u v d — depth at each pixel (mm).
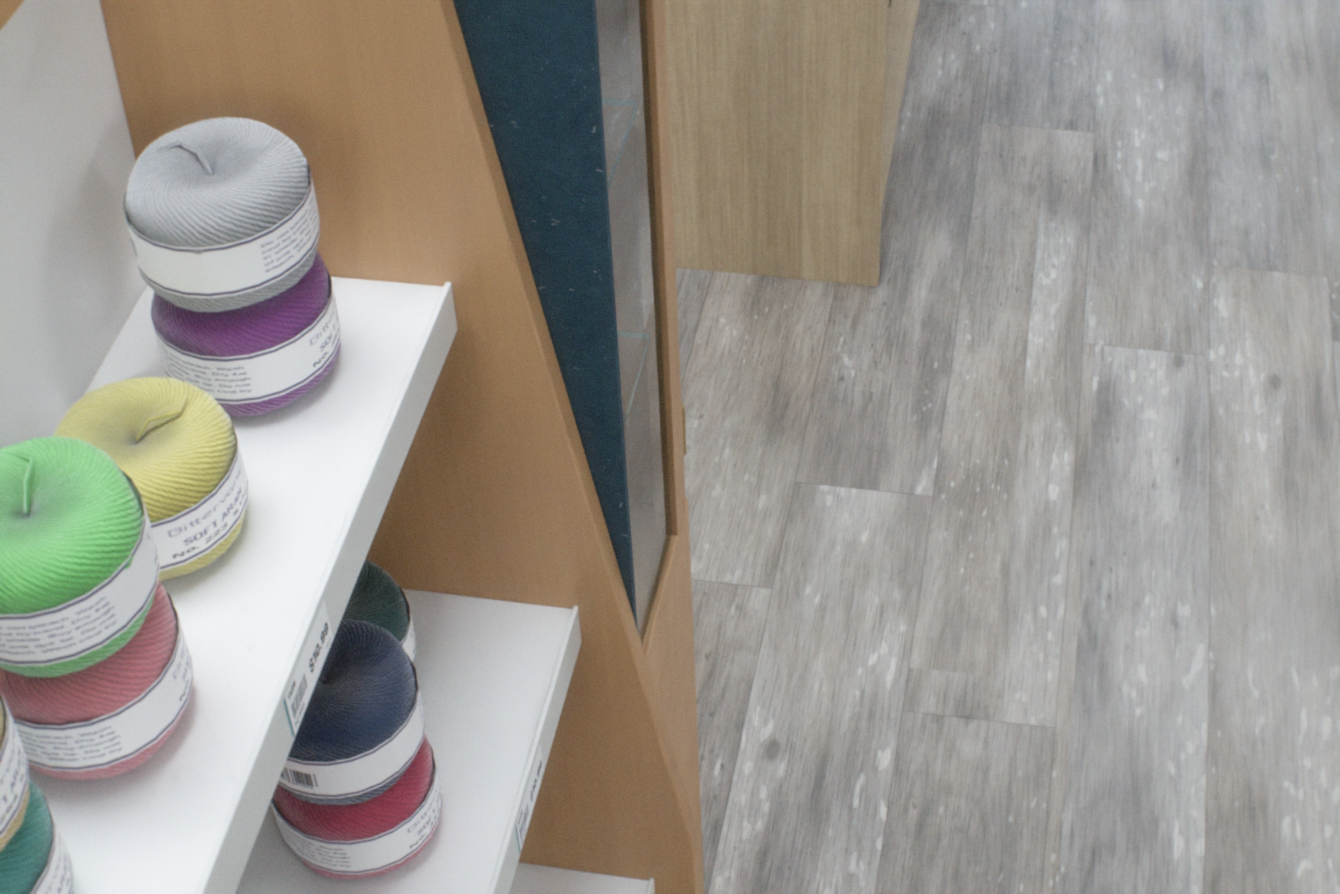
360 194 1219
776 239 2958
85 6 1134
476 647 1415
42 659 912
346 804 1220
